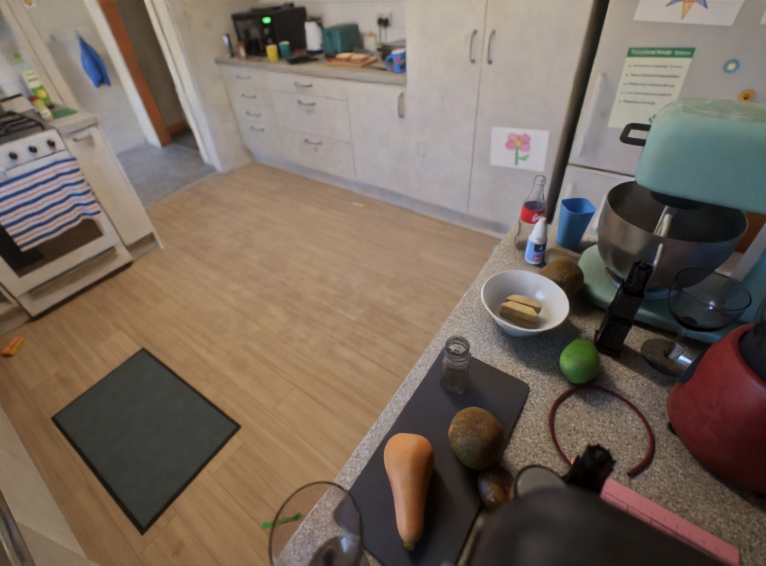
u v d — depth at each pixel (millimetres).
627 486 486
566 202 846
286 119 2988
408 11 1938
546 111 1798
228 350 1884
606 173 1720
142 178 3592
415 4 1899
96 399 1714
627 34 1419
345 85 2464
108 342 1990
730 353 449
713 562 192
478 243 2396
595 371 571
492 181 2168
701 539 436
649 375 603
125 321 2103
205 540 1261
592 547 190
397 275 2220
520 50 1727
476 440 459
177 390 1717
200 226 2827
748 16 1218
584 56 1682
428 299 2047
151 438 1548
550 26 1610
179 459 1471
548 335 680
